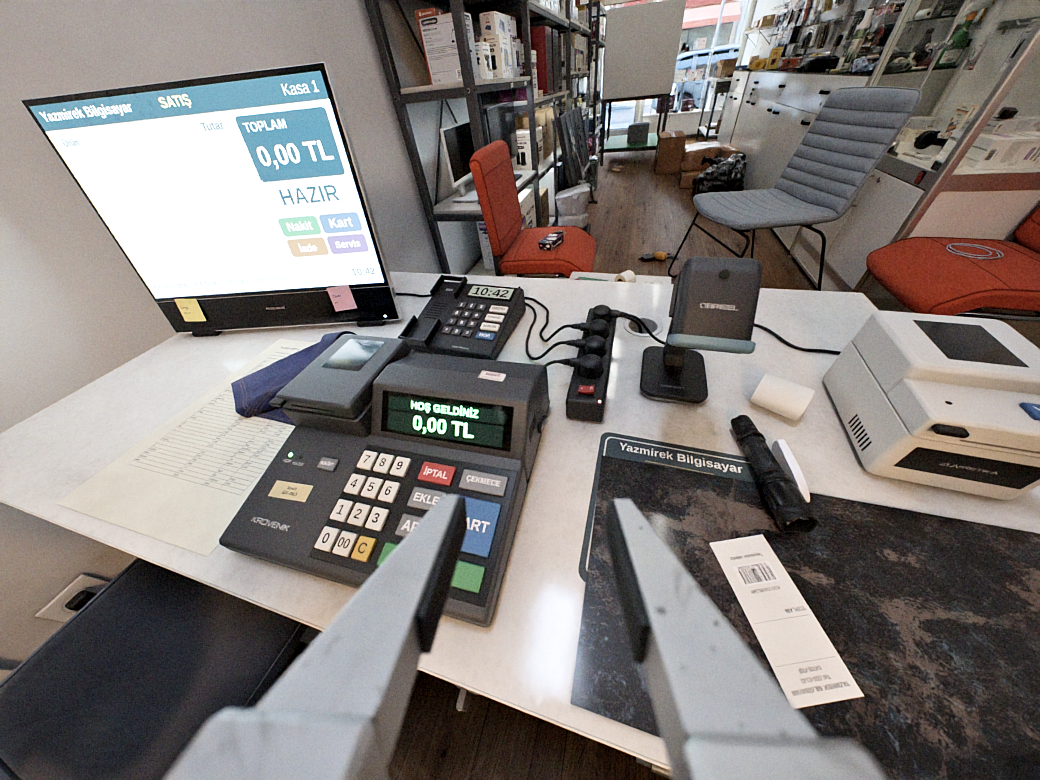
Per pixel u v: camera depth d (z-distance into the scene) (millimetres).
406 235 1722
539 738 734
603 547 339
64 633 568
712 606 59
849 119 1466
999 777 214
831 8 3007
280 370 616
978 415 298
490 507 327
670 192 3806
